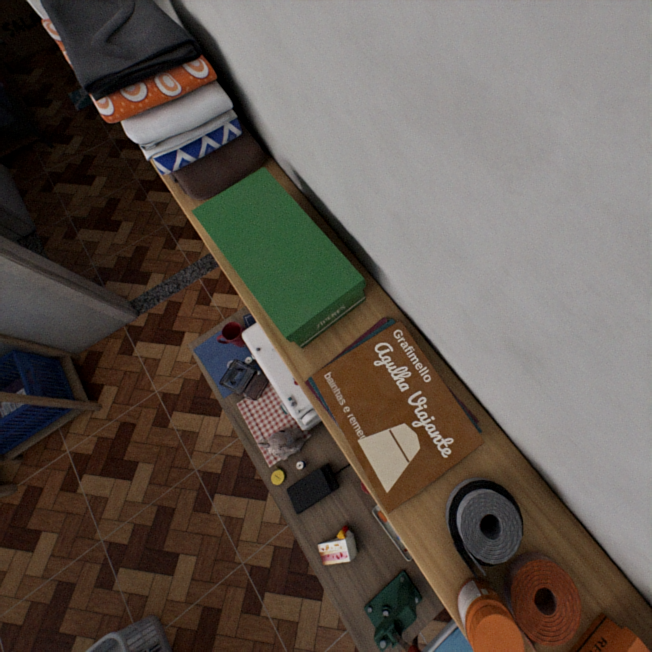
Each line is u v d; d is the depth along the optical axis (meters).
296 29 0.240
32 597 1.690
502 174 0.159
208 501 1.825
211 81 0.460
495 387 0.354
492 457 0.415
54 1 0.448
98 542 1.768
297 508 1.107
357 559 1.081
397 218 0.297
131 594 1.685
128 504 1.829
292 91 0.322
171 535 1.772
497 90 0.133
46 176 2.673
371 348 0.450
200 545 1.753
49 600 1.684
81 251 2.415
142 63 0.419
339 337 0.475
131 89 0.428
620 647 0.308
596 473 0.275
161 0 0.580
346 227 0.468
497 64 0.126
